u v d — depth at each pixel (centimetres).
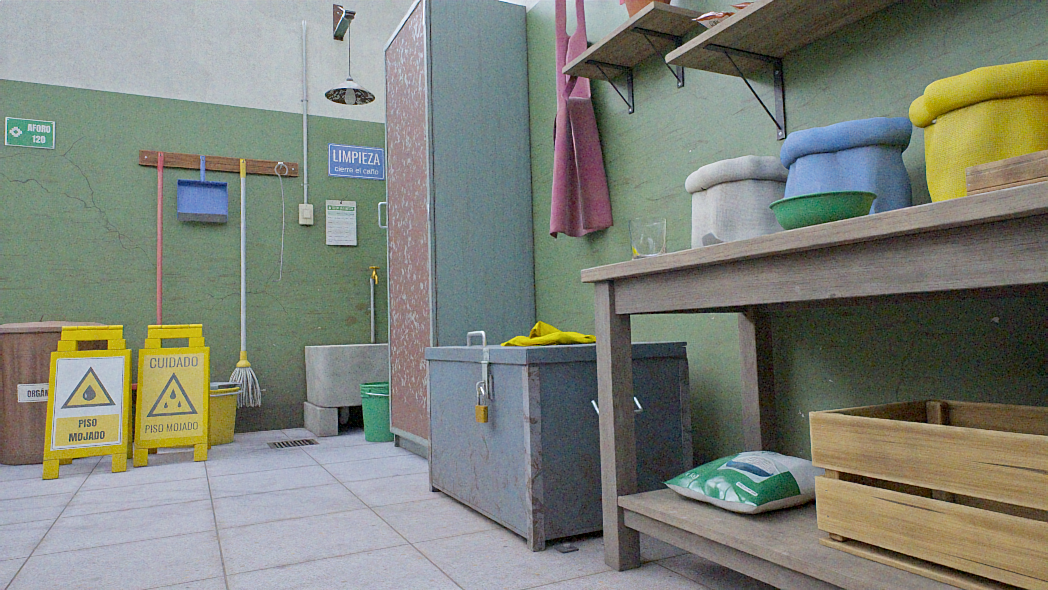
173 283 360.7
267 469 260.3
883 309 137.7
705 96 185.1
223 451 307.7
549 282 263.6
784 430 160.3
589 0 238.4
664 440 169.5
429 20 262.5
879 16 138.9
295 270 389.2
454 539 162.4
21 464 288.6
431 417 213.9
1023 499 78.4
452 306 257.4
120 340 280.7
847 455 99.1
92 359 273.8
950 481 85.8
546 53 266.6
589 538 159.9
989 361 119.7
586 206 224.4
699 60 161.0
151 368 288.6
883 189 117.0
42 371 290.4
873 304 132.9
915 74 132.0
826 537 104.0
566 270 251.9
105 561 154.2
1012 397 116.3
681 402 172.6
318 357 346.9
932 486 87.9
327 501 205.1
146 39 364.0
